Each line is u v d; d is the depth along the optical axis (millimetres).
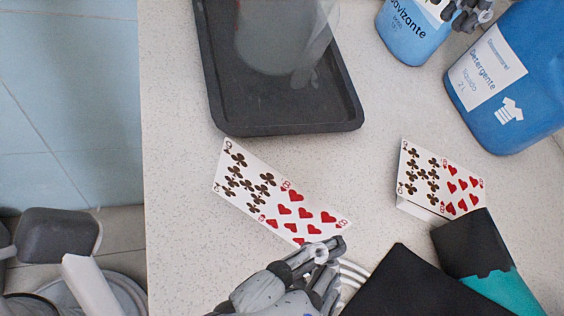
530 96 386
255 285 144
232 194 308
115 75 613
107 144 805
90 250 100
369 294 309
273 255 309
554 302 371
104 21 509
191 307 270
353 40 495
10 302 457
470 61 453
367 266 330
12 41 505
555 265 397
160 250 284
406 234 360
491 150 451
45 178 884
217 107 348
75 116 689
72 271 97
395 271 332
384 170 393
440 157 408
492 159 455
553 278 387
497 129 431
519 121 405
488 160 452
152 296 266
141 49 379
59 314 578
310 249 163
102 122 726
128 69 606
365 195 369
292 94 408
